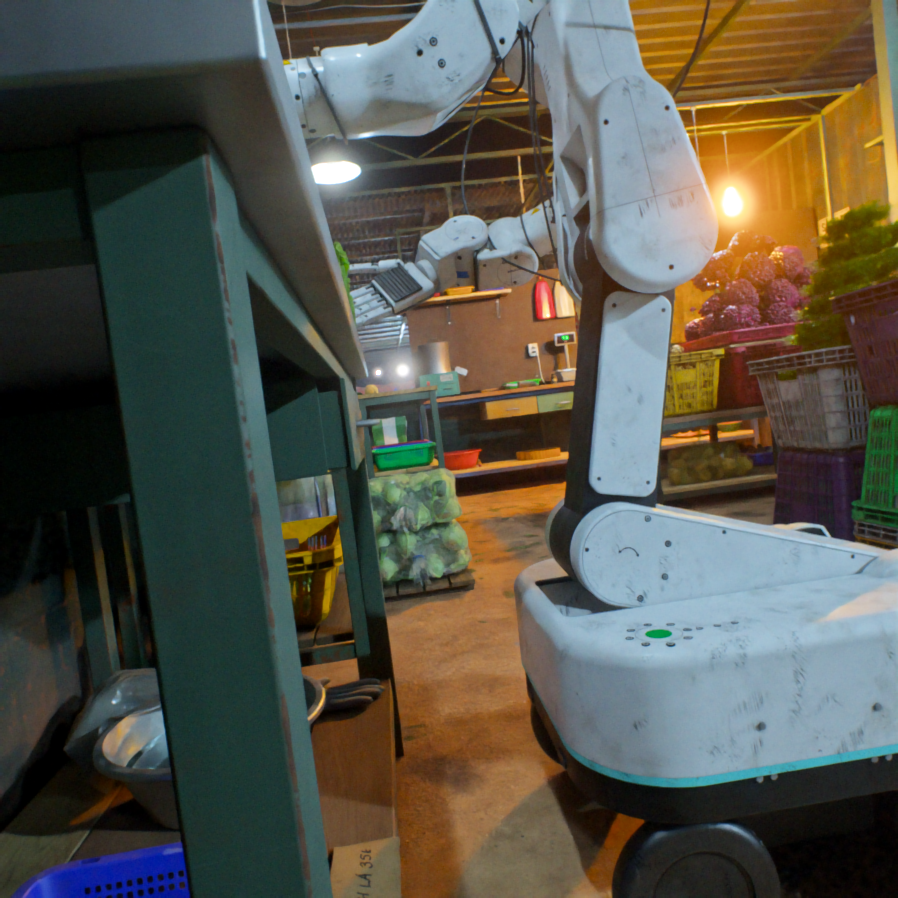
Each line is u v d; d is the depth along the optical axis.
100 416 0.823
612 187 0.821
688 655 0.701
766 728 0.703
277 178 0.258
